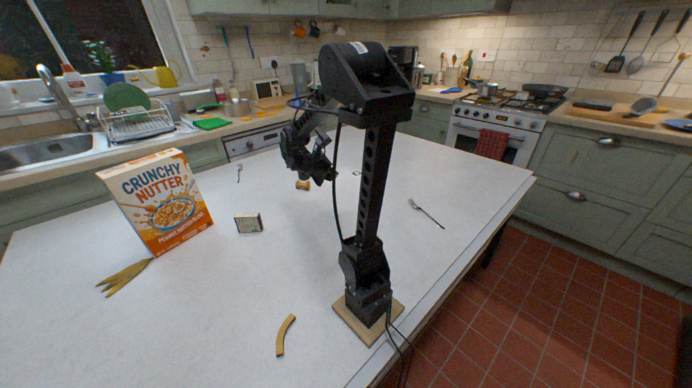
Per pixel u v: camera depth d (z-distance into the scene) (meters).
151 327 0.599
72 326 0.606
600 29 1.559
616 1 1.371
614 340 1.218
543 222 1.698
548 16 1.709
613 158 1.324
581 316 1.323
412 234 0.854
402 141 1.589
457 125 1.806
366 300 0.531
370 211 0.431
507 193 1.055
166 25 1.593
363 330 0.565
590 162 1.400
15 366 0.534
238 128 1.393
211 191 1.125
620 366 1.124
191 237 0.865
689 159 1.133
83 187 1.084
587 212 1.499
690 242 1.229
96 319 0.620
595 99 1.609
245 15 1.602
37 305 0.657
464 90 2.059
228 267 0.750
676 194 1.203
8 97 1.224
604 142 1.302
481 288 1.481
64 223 0.951
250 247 0.820
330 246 0.815
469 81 1.846
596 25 1.565
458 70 2.168
